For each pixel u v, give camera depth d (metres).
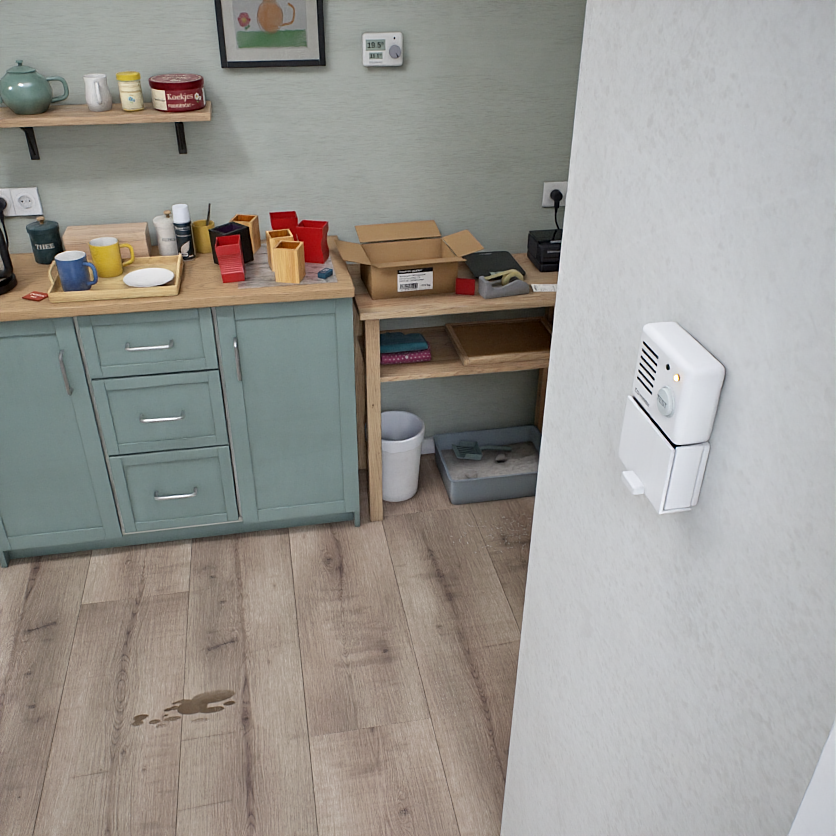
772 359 0.522
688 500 0.629
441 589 2.610
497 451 3.191
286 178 2.609
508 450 3.179
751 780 0.595
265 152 2.556
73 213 2.543
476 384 3.141
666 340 0.605
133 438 2.506
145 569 2.678
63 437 2.460
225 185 2.585
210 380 2.449
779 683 0.548
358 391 2.979
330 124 2.550
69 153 2.452
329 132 2.562
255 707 2.223
